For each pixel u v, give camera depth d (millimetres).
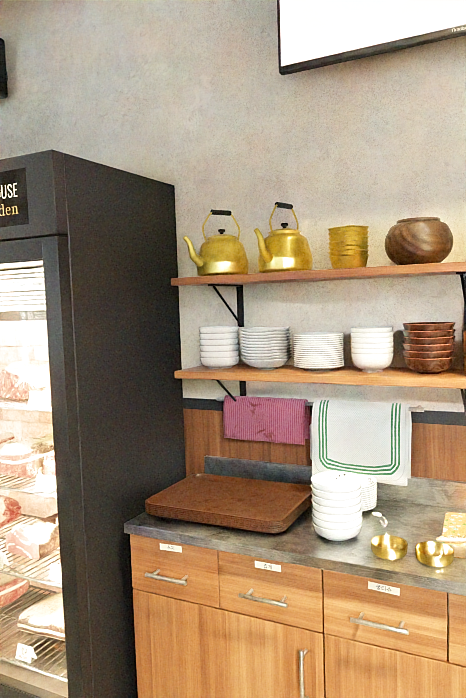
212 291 2100
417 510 1761
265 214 1982
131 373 1850
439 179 1725
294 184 1926
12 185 1613
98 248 1705
